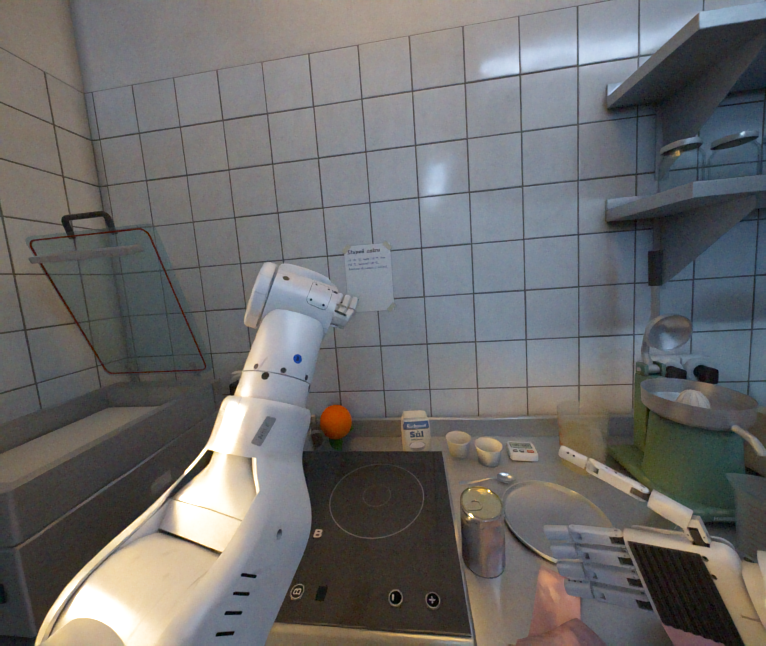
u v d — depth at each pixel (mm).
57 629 181
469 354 876
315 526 501
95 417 771
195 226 933
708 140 743
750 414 509
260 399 267
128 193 948
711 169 749
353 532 484
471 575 480
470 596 449
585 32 749
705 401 568
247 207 906
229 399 276
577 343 836
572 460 353
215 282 946
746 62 558
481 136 806
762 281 764
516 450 764
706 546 269
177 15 872
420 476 606
